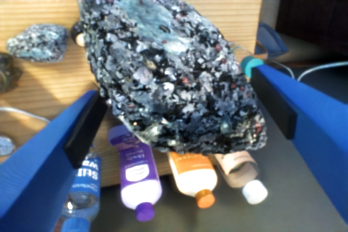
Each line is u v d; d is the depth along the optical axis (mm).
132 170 431
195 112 55
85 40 81
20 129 442
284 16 1237
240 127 69
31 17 362
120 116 68
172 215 520
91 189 364
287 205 543
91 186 369
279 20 1279
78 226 316
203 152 76
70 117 67
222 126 61
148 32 63
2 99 408
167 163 585
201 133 62
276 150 719
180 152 71
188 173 407
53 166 53
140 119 59
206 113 57
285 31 1245
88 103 76
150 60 56
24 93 413
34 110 432
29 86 409
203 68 64
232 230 489
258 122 72
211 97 59
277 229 491
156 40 61
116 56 54
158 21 69
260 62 388
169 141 63
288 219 511
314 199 558
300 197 563
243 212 527
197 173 408
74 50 401
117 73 55
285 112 57
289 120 56
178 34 69
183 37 69
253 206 541
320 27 1028
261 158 687
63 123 64
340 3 931
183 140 64
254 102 71
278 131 809
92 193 360
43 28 361
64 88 428
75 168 60
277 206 541
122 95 60
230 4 436
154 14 71
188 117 55
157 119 55
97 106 78
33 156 52
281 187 590
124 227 494
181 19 77
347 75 1285
